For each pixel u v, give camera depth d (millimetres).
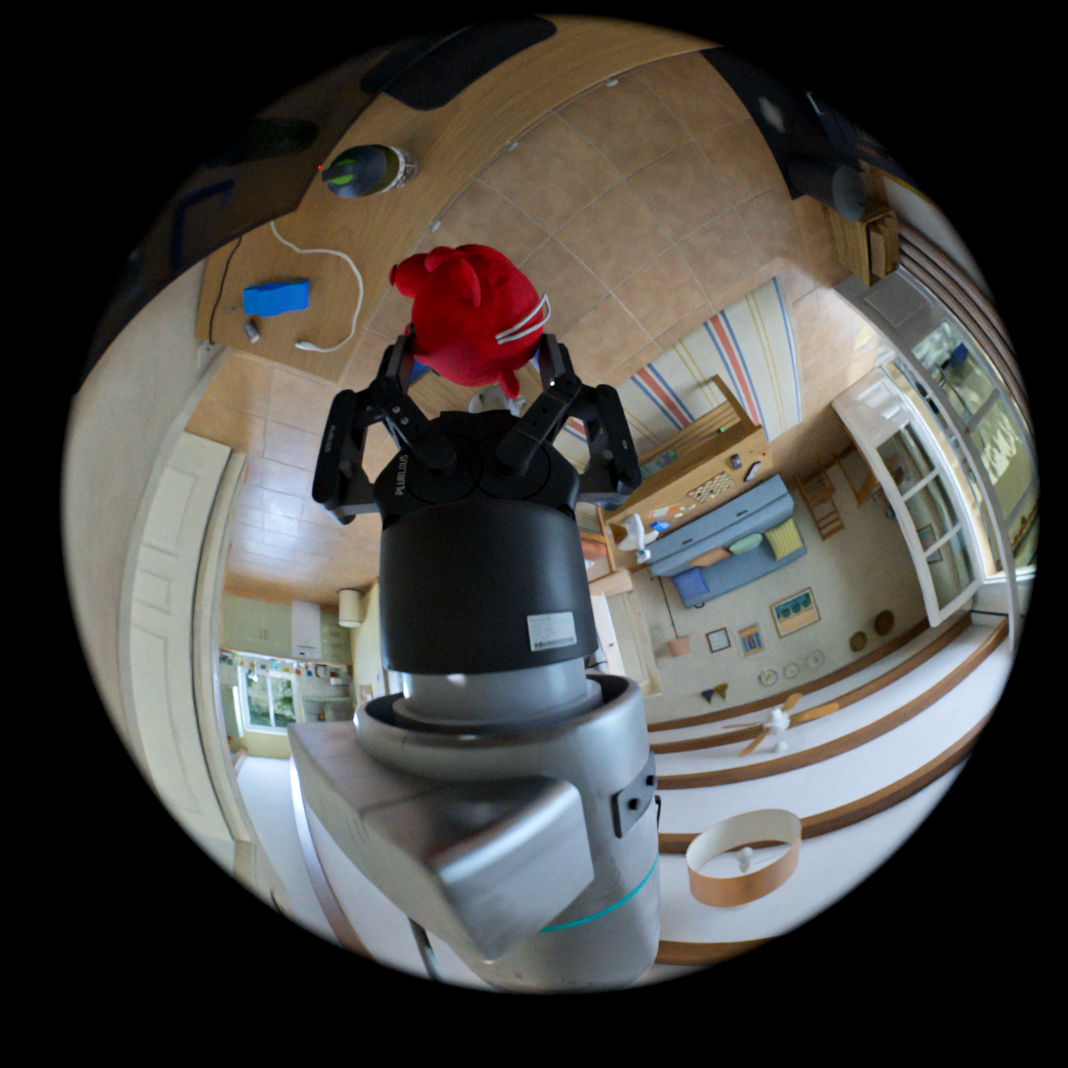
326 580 2873
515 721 62
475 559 75
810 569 2895
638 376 1405
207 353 360
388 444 1451
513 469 112
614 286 969
